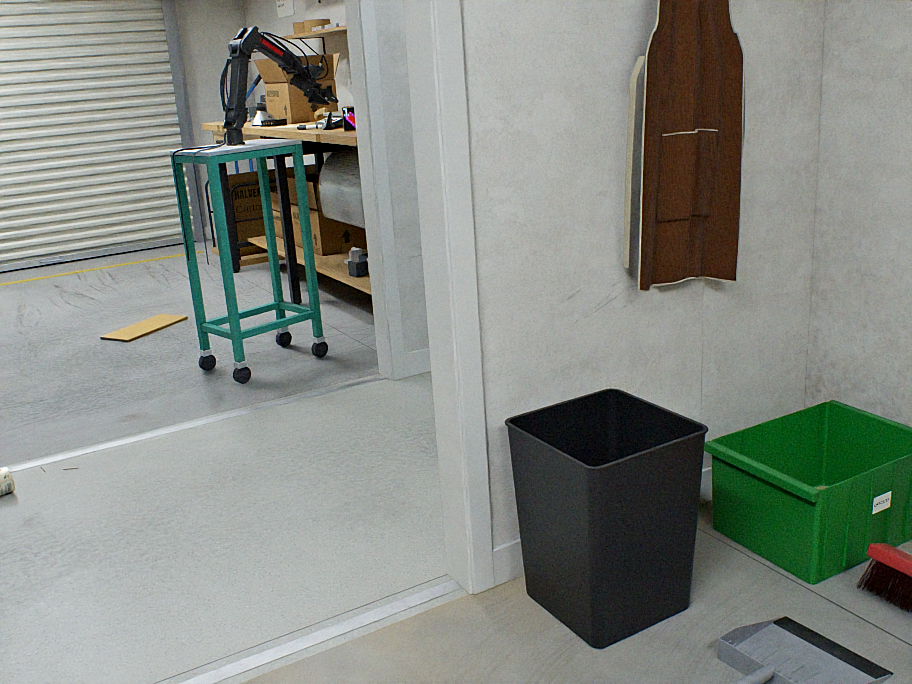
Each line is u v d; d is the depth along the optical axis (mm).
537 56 1783
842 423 2290
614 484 1675
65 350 4085
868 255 2206
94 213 6142
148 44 6082
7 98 5722
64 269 5914
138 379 3616
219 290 5028
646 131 1905
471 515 1946
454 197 1744
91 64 5917
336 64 4547
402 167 3233
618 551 1732
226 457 2820
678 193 1988
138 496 2593
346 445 2850
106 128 6056
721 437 2157
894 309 2174
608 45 1864
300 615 1974
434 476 2596
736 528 2126
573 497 1716
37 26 5714
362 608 1985
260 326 3496
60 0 5736
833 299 2324
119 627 1970
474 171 1769
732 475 2098
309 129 3991
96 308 4816
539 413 1926
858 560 2005
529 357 1946
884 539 2034
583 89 1857
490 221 1815
